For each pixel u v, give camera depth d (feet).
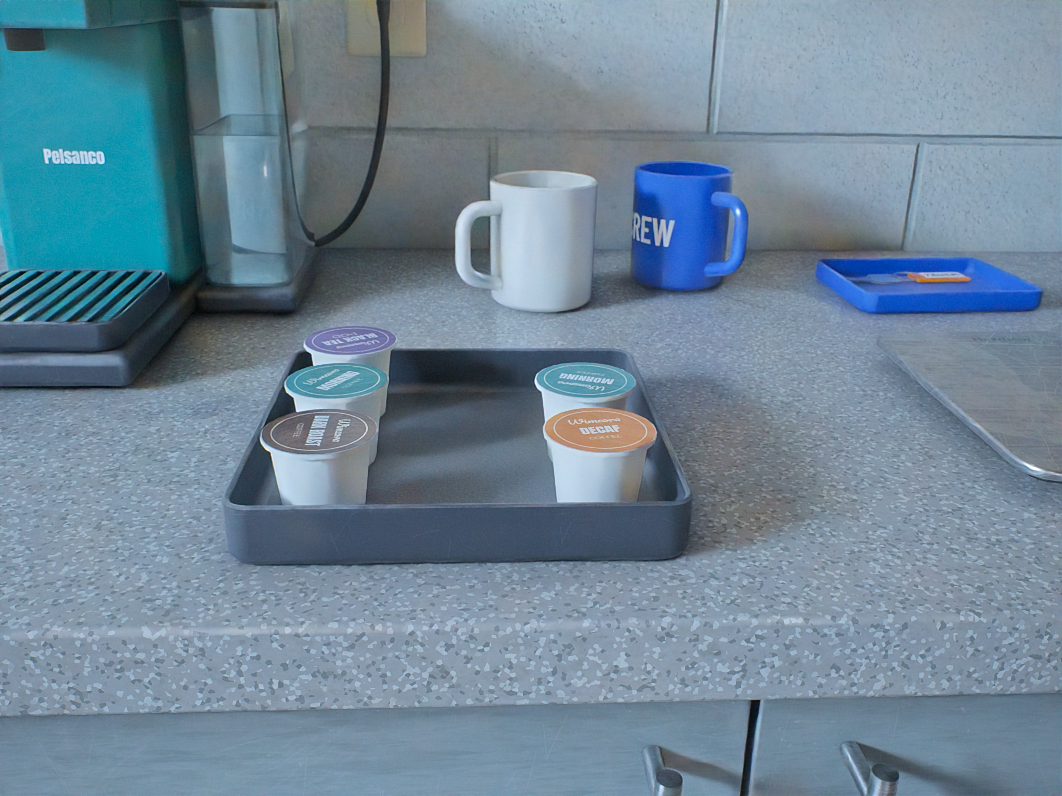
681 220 2.646
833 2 2.963
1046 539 1.518
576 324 2.455
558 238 2.446
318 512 1.364
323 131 3.015
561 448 1.426
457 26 2.927
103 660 1.270
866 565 1.438
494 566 1.416
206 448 1.757
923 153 3.145
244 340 2.295
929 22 3.000
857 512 1.586
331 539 1.381
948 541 1.506
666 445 1.575
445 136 3.041
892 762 1.579
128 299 2.079
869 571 1.423
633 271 2.794
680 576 1.401
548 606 1.326
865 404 2.008
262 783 1.522
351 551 1.390
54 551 1.429
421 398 1.956
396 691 1.314
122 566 1.396
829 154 3.129
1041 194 3.217
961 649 1.343
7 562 1.400
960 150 3.149
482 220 3.143
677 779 1.402
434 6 2.903
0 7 1.750
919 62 3.041
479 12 2.916
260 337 2.317
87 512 1.536
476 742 1.517
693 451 1.785
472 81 2.986
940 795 1.611
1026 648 1.348
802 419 1.931
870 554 1.467
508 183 2.602
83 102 2.172
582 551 1.411
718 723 1.530
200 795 1.524
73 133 2.194
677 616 1.311
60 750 1.478
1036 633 1.340
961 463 1.761
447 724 1.501
